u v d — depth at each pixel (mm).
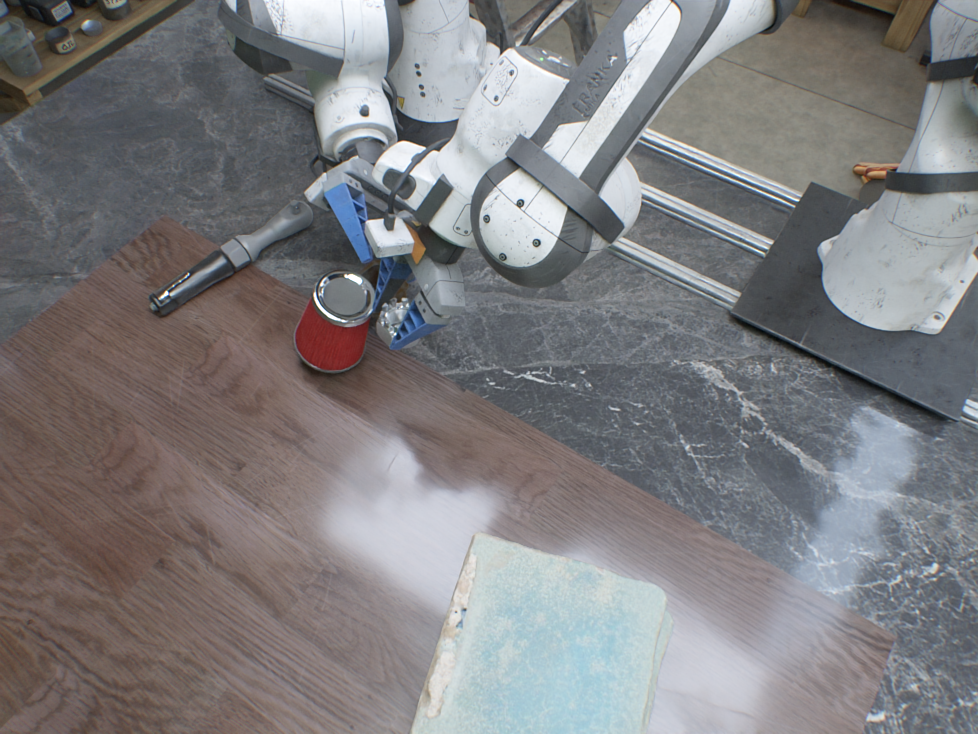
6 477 862
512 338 977
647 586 711
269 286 1018
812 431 905
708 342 976
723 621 779
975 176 776
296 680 745
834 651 763
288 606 784
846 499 857
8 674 746
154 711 728
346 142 835
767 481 869
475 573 704
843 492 862
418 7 1027
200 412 910
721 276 1037
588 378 944
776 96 2518
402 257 772
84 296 1007
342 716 727
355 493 854
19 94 1811
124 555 813
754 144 2386
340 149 845
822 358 937
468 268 1042
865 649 764
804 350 970
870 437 901
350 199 770
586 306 1007
